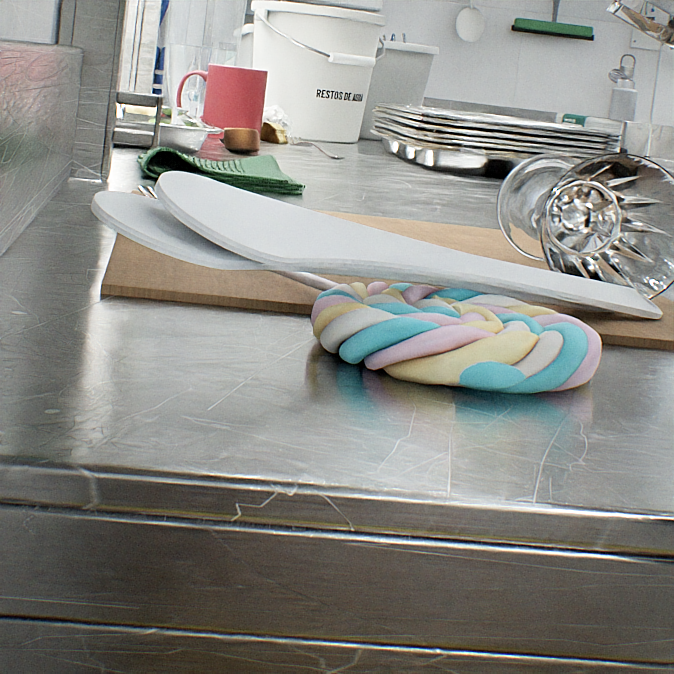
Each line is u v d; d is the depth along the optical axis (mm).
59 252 600
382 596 309
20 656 304
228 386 388
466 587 311
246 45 2184
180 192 408
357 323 431
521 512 311
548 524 312
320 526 307
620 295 569
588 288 551
